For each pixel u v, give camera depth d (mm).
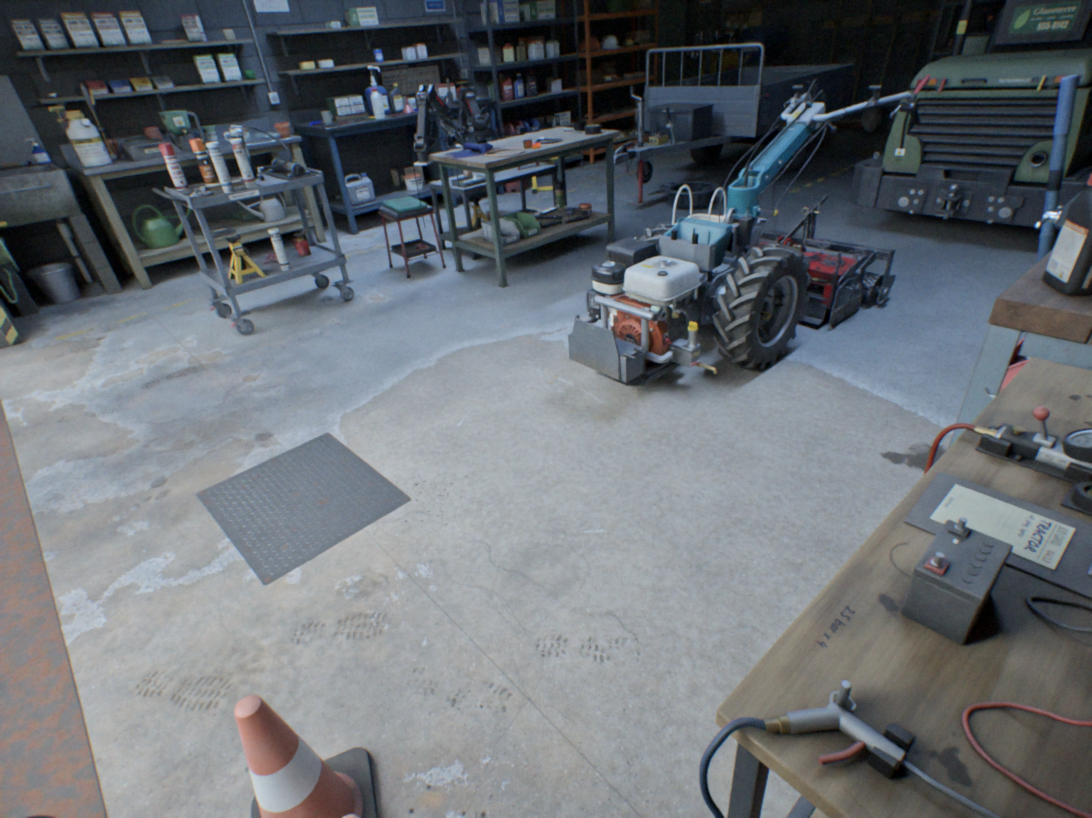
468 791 1386
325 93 5546
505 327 3537
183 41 4583
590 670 1616
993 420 1117
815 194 5439
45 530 2294
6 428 2964
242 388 3139
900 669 721
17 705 1674
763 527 2010
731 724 664
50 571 2106
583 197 6054
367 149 5968
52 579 2072
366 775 1413
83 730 1594
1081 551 846
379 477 2402
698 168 6750
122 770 1499
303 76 5381
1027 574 824
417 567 1978
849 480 2176
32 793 1471
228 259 5137
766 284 2577
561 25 6957
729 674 1577
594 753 1434
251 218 5264
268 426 2800
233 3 4883
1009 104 3600
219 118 5081
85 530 2275
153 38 4637
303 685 1648
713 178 6288
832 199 5257
